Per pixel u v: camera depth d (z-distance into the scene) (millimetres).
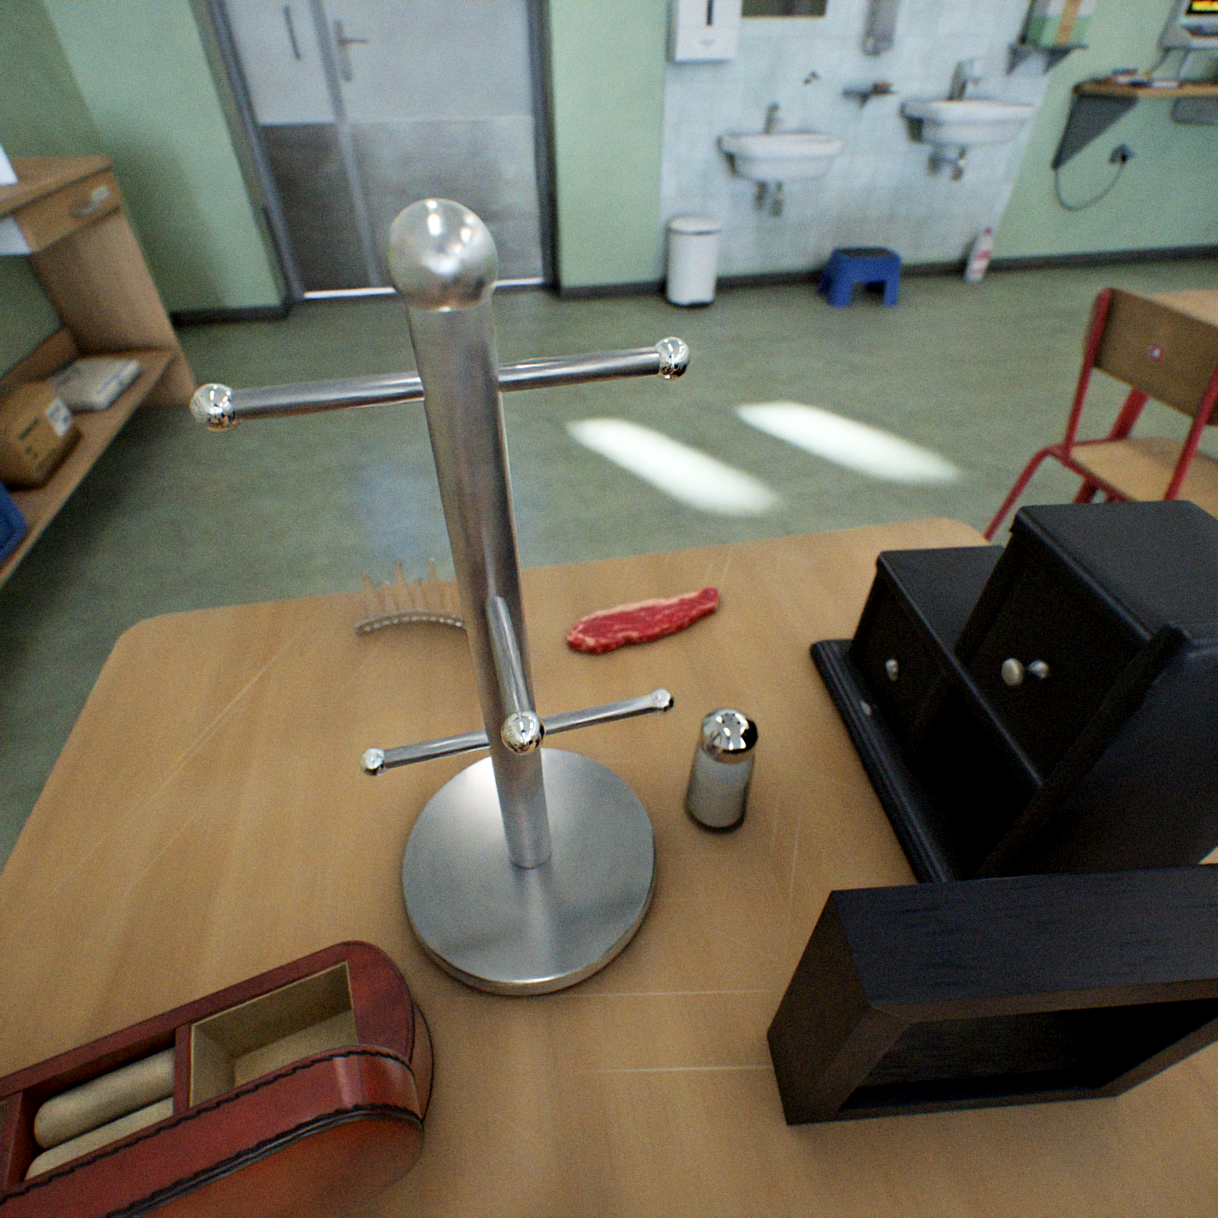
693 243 3228
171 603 1696
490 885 382
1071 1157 303
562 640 560
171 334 2421
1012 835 317
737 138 3096
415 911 371
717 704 507
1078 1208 290
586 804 422
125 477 2173
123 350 2424
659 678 527
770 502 2037
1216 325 1064
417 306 187
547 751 453
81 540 1907
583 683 524
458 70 3136
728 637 562
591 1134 311
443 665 539
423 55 3077
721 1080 326
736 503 2034
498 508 233
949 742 419
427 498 2066
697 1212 290
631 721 495
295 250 3466
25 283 2174
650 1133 311
